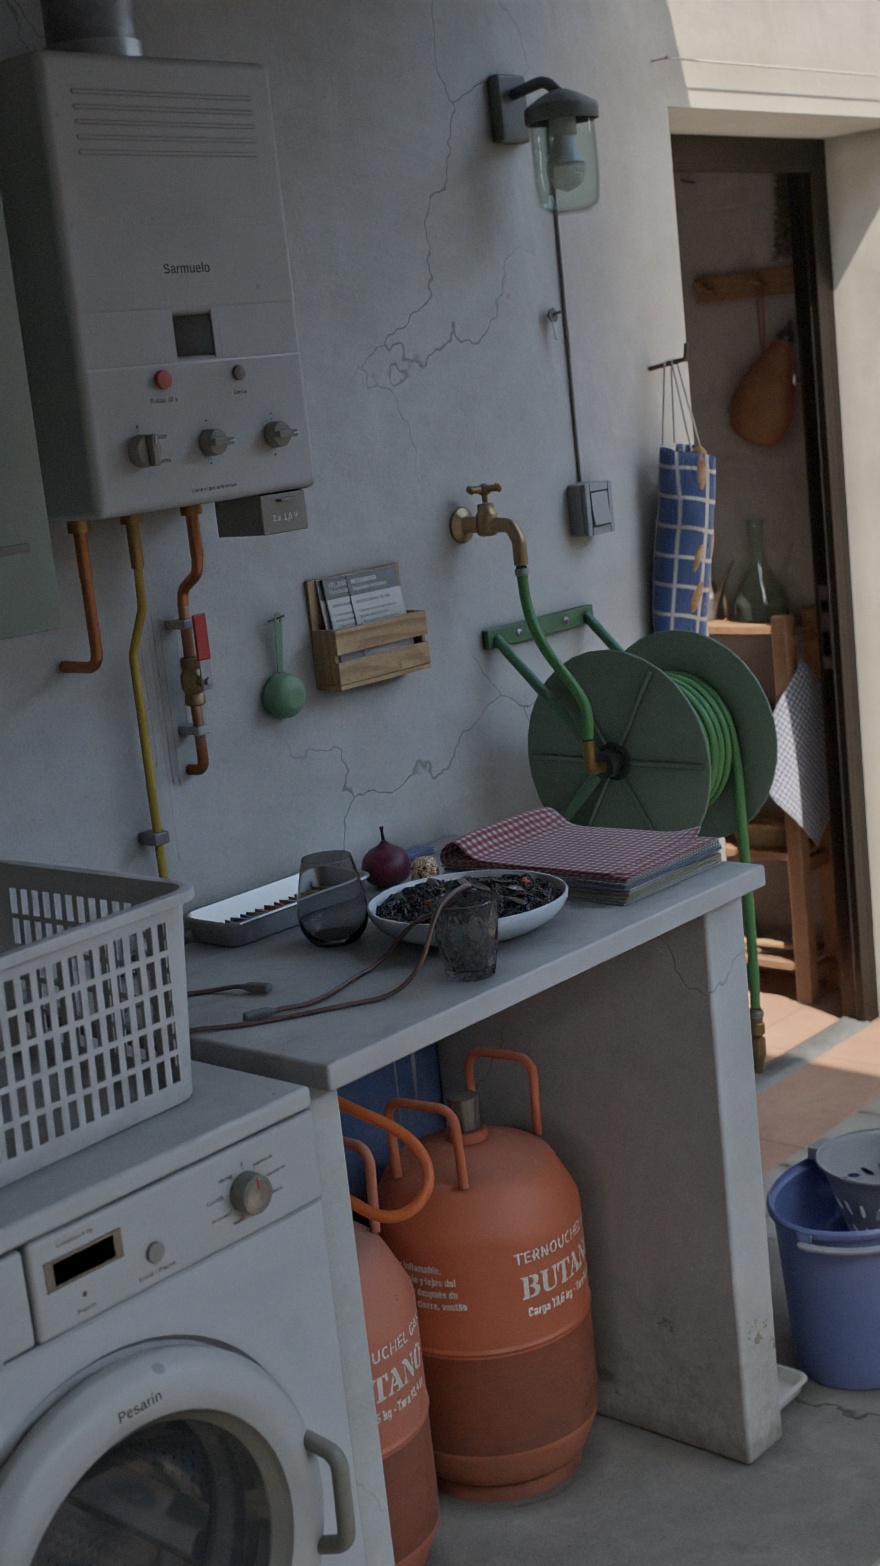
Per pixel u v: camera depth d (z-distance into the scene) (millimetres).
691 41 3338
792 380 4458
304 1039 2106
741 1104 2680
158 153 2213
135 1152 1862
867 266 4114
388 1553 2189
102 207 2161
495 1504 2726
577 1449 2759
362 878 2634
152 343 2225
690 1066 2663
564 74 3090
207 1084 2028
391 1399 2434
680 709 2846
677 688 2843
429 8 2852
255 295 2336
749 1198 2709
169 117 2224
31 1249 1742
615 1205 2812
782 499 4593
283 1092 1980
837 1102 4030
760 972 4923
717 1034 2627
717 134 3812
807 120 3739
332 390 2748
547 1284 2662
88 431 2169
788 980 4838
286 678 2674
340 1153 2095
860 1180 3125
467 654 2995
